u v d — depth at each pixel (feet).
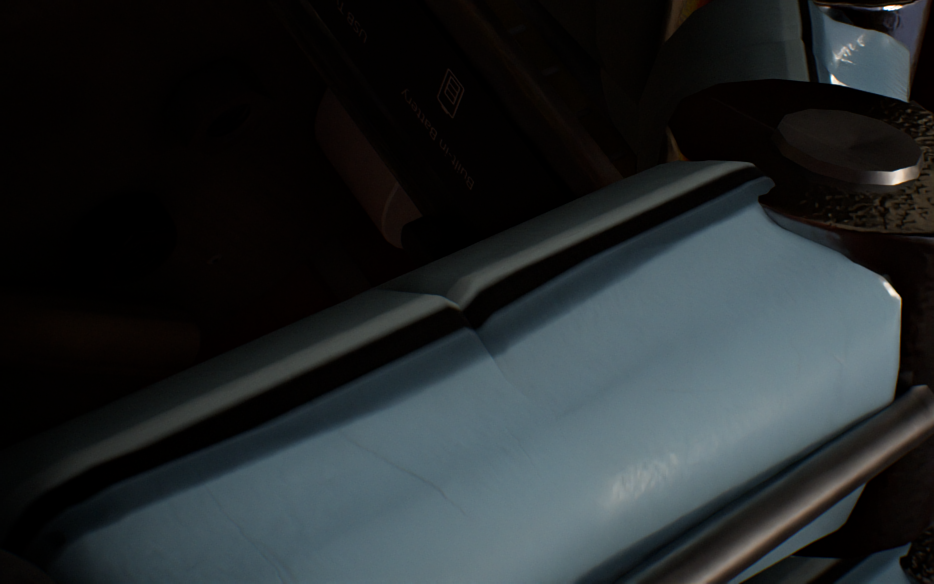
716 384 0.254
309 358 0.223
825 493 0.264
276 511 0.208
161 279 2.836
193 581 0.196
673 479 0.248
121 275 2.616
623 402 0.245
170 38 2.393
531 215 0.854
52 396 2.910
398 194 2.659
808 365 0.265
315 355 0.224
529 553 0.227
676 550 0.246
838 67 0.348
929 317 0.286
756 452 0.260
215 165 2.683
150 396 0.216
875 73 0.352
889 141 0.301
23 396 2.858
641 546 0.246
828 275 0.276
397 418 0.227
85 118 2.415
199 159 2.646
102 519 0.197
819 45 0.347
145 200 2.606
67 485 0.198
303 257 3.049
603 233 0.261
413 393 0.231
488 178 0.870
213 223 2.801
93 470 0.200
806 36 0.344
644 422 0.245
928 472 0.300
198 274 2.890
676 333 0.256
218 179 2.716
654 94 0.353
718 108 0.306
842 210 0.282
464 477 0.224
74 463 0.200
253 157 2.727
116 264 2.581
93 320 2.620
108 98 2.412
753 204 0.281
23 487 0.197
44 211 2.519
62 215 2.551
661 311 0.259
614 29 0.401
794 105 0.312
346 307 0.239
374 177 2.666
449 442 0.228
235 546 0.202
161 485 0.203
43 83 2.310
